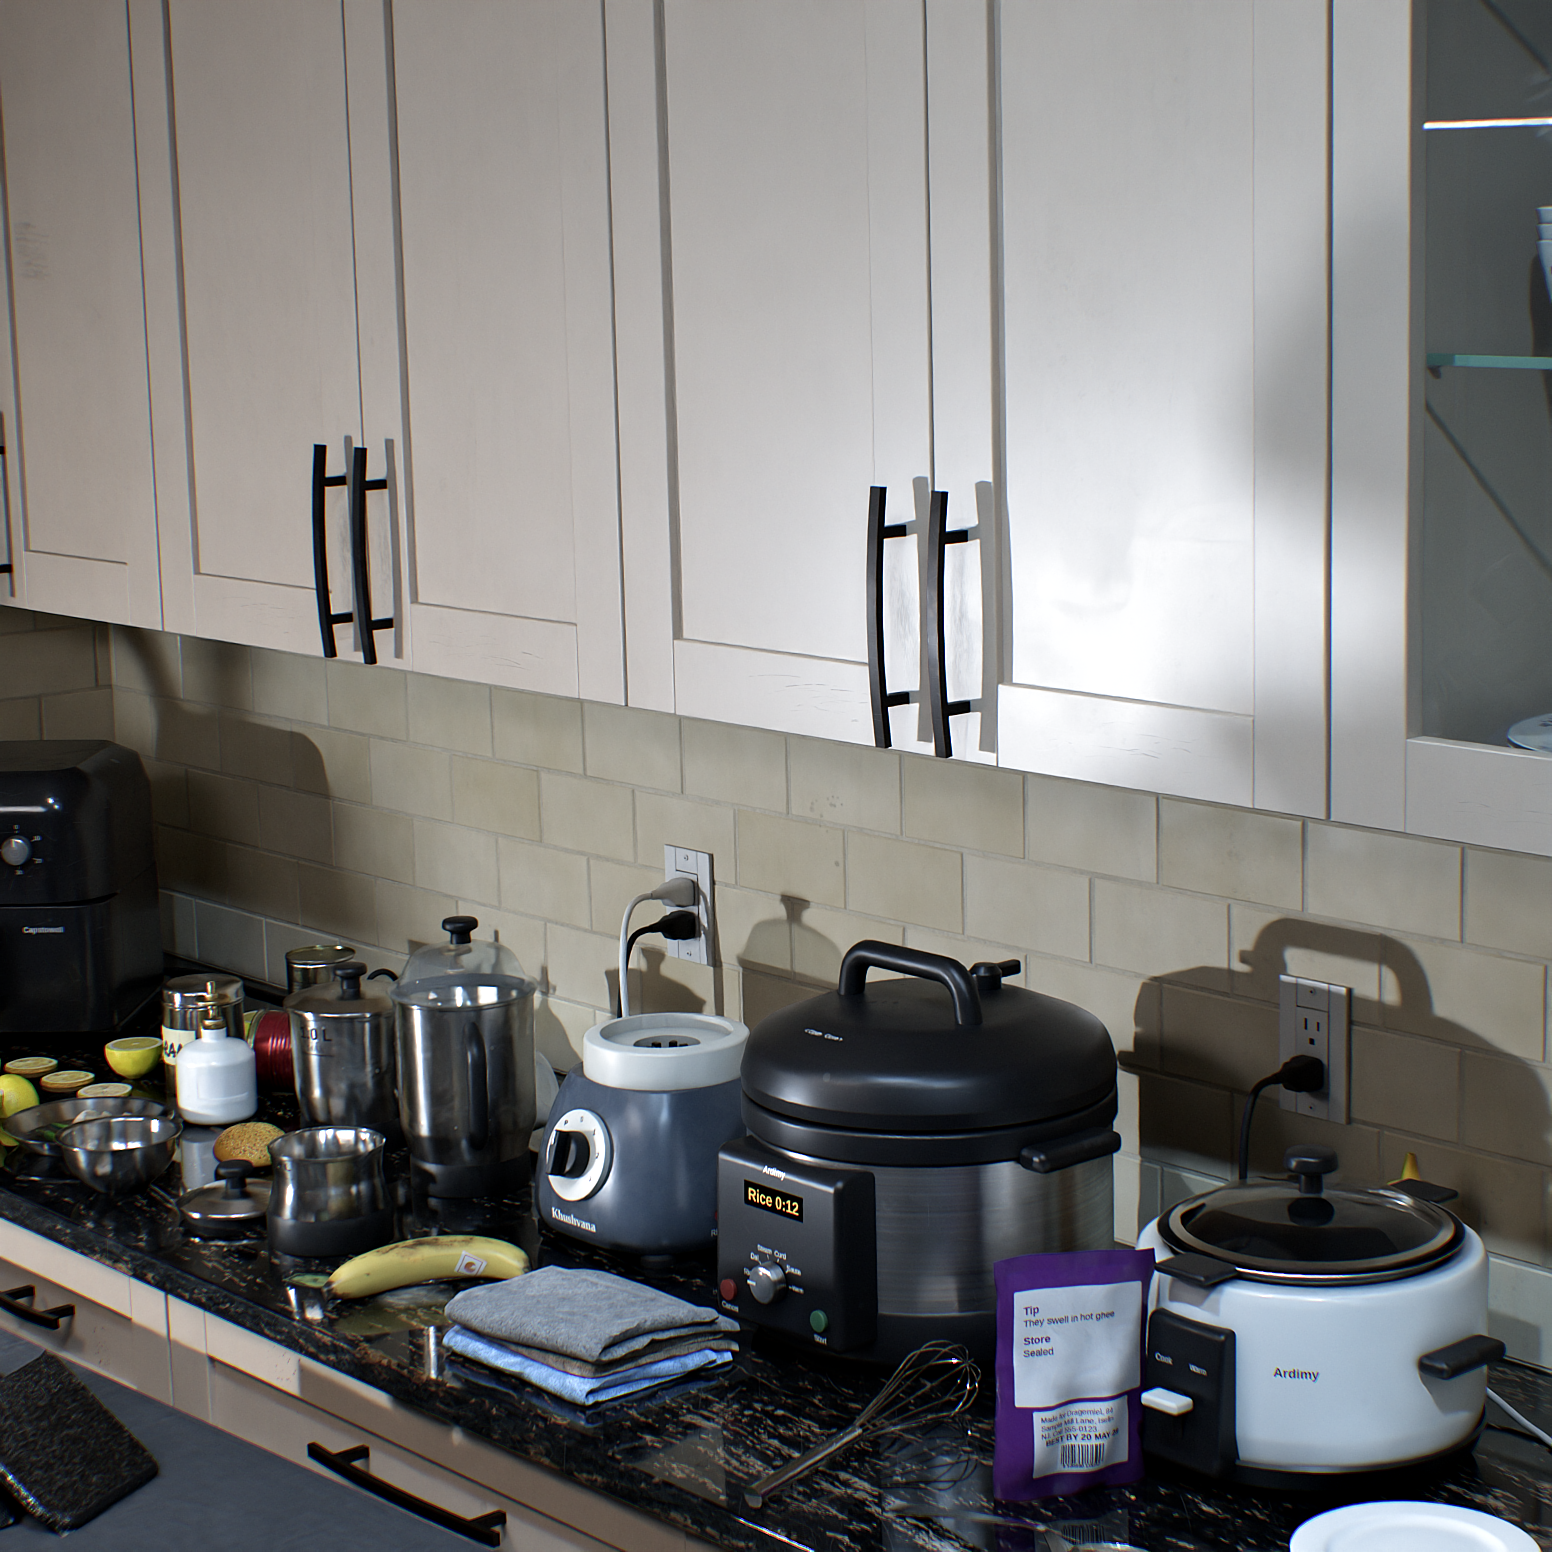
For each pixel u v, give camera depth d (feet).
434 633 9.820
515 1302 8.651
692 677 8.921
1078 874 9.418
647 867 10.944
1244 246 7.284
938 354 8.028
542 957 11.459
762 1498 7.630
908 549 8.203
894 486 8.211
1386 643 7.100
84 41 10.950
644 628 9.050
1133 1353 7.671
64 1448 8.191
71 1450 8.202
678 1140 9.367
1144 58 7.431
